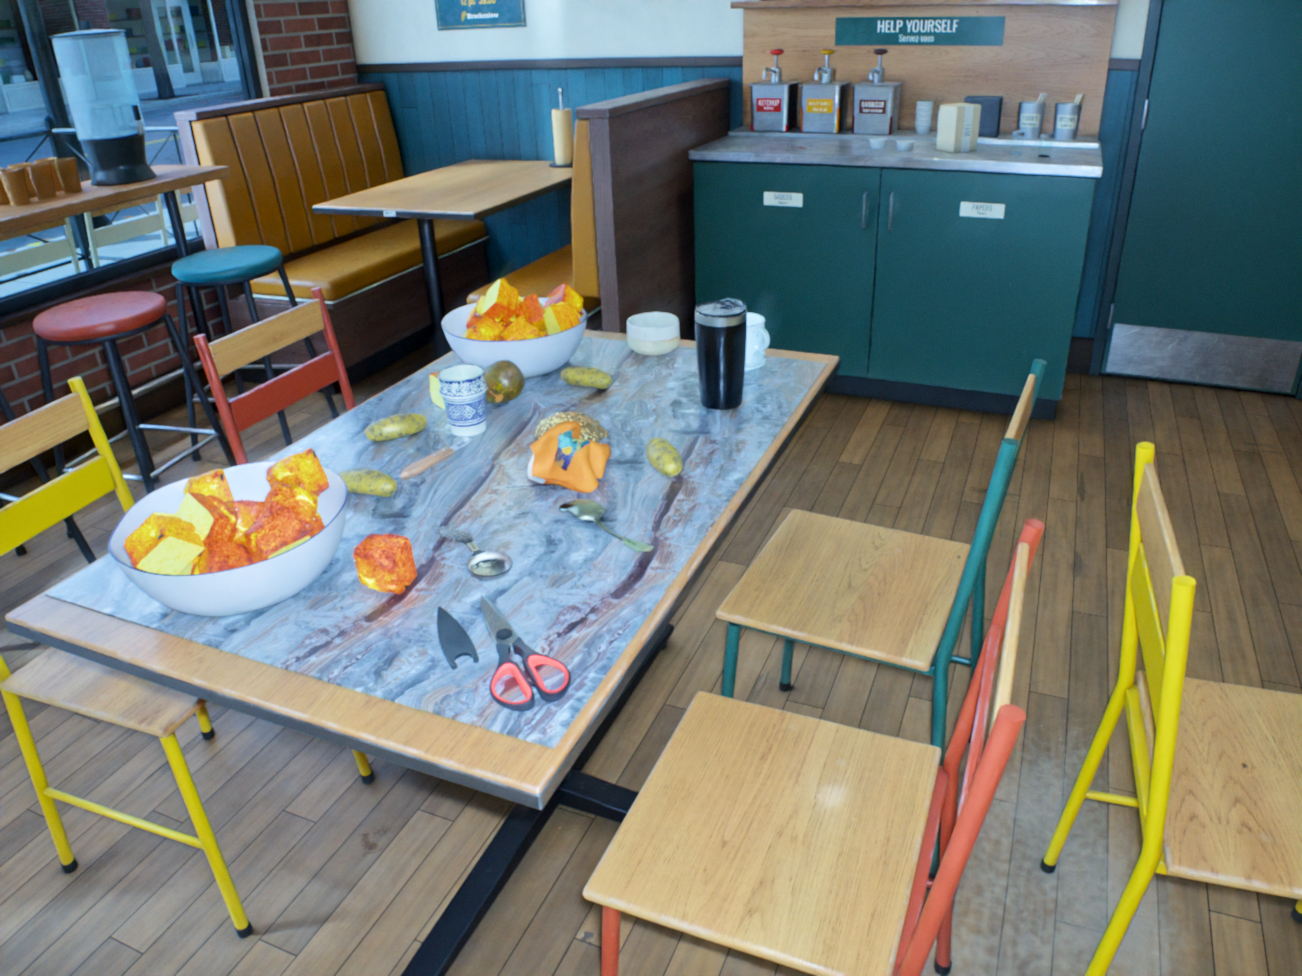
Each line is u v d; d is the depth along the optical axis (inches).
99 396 133.62
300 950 59.92
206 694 38.96
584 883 64.32
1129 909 44.45
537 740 35.12
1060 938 58.86
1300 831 43.49
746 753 50.08
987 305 124.63
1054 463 118.82
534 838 66.10
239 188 142.19
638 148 119.98
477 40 160.64
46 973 58.25
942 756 58.99
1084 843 65.56
